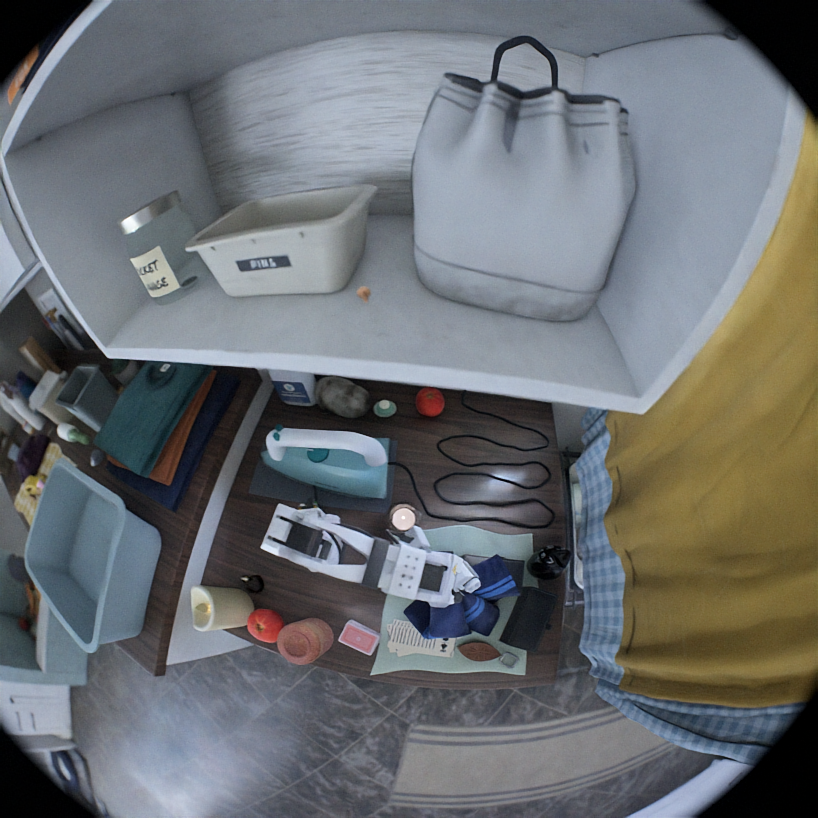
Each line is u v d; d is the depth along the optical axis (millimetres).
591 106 79
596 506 400
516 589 376
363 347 189
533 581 420
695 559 117
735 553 81
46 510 278
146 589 312
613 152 92
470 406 646
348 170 302
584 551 403
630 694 155
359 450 444
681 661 76
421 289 229
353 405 588
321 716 770
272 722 715
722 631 60
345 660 354
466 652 345
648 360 151
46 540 258
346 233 188
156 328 226
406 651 361
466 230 167
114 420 412
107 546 352
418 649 361
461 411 639
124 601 252
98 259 177
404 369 183
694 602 98
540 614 350
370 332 198
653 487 182
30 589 519
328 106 223
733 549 84
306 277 211
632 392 162
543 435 589
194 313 232
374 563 256
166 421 412
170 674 765
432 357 182
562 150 102
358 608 411
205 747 515
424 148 137
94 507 397
